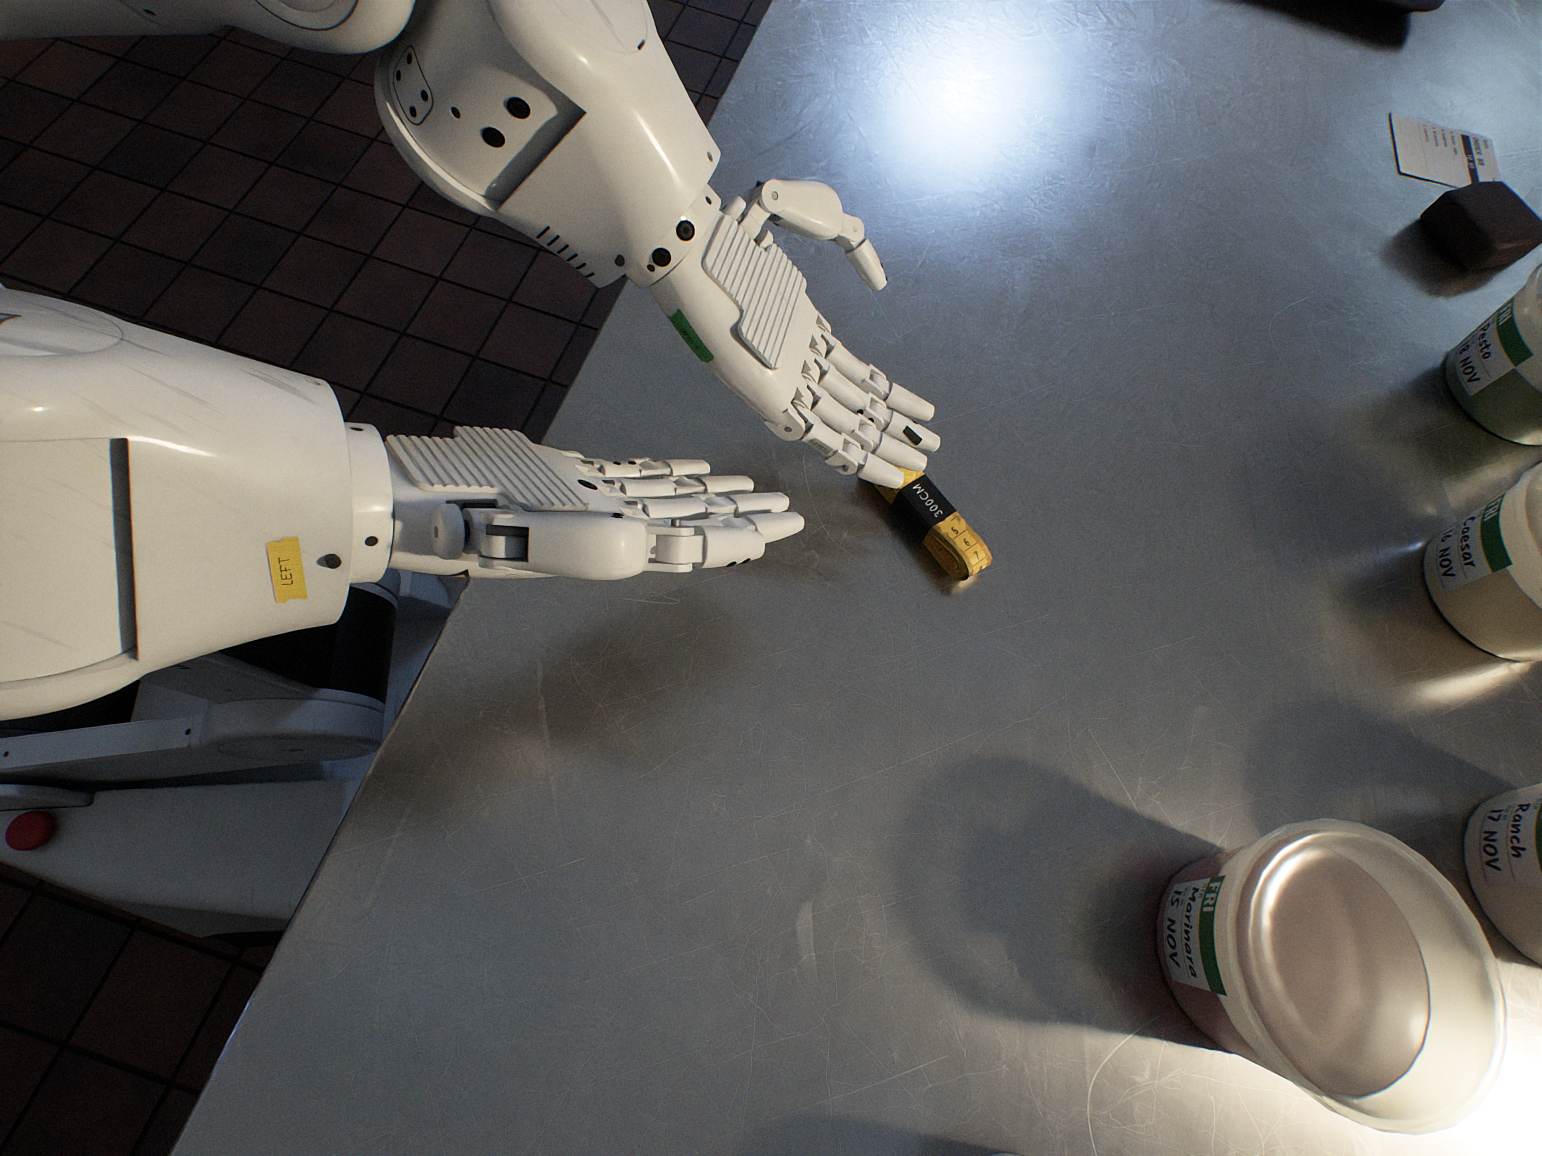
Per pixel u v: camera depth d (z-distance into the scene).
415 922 0.363
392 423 1.476
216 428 0.198
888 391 0.429
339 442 0.220
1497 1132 0.375
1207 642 0.463
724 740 0.411
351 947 0.357
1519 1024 0.395
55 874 0.807
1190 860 0.411
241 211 1.637
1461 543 0.470
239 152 1.702
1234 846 0.416
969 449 0.500
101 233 1.580
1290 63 0.702
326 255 1.615
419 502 0.244
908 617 0.450
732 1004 0.363
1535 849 0.384
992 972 0.380
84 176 1.632
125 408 0.183
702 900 0.379
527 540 0.235
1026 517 0.484
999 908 0.392
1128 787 0.423
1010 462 0.499
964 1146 0.350
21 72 1.731
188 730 0.730
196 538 0.203
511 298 1.624
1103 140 0.634
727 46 2.011
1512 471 0.539
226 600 0.216
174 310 1.525
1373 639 0.475
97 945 1.101
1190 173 0.629
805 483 0.478
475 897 0.370
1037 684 0.441
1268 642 0.467
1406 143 0.671
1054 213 0.594
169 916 0.872
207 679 0.636
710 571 0.448
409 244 1.648
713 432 0.486
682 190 0.304
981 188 0.597
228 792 0.850
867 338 0.528
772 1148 0.343
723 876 0.385
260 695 0.692
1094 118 0.643
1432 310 0.595
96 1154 1.011
